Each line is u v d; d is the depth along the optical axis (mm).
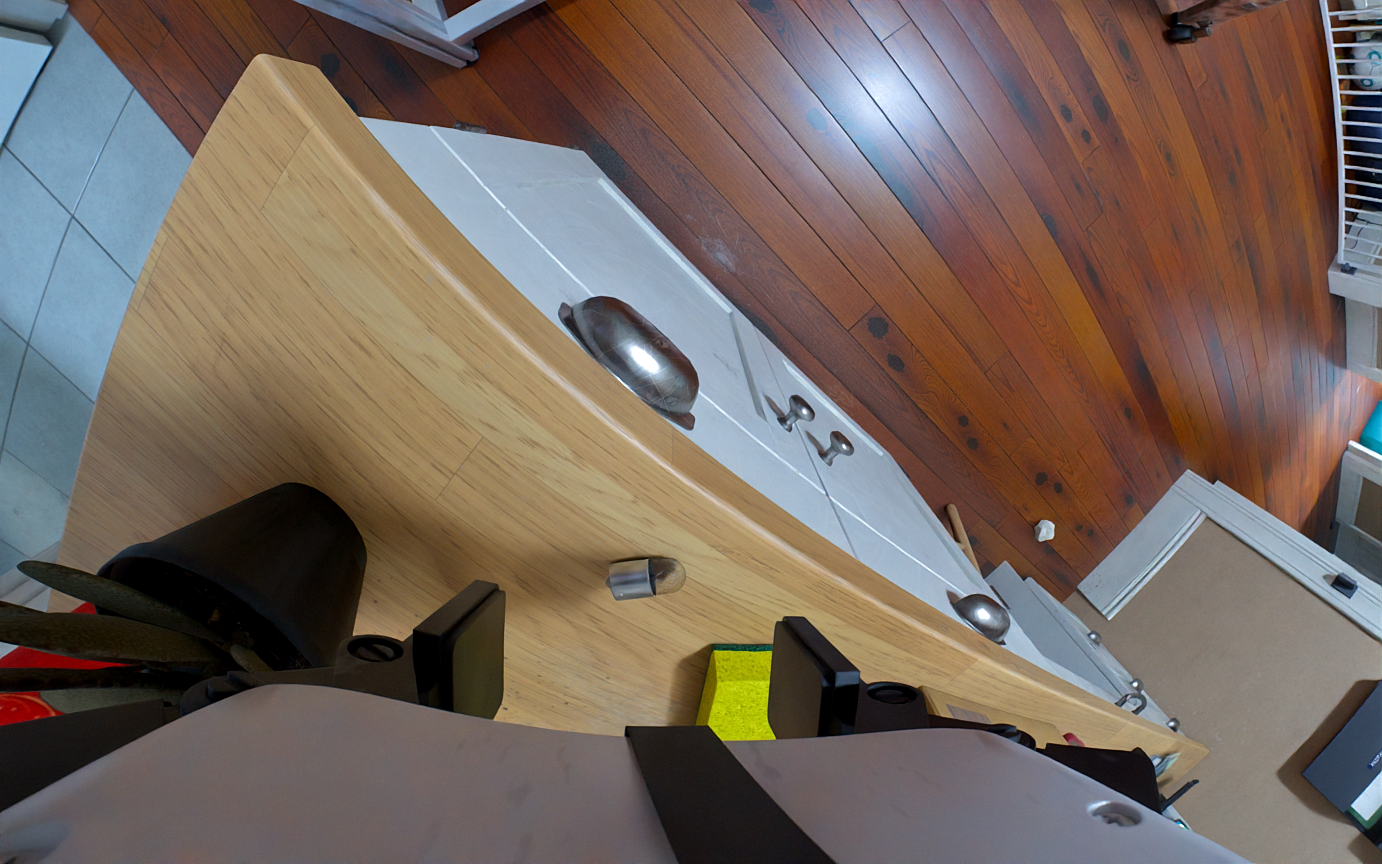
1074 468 1399
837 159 905
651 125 776
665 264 628
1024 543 1430
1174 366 1435
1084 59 1010
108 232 360
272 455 112
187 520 97
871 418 1100
